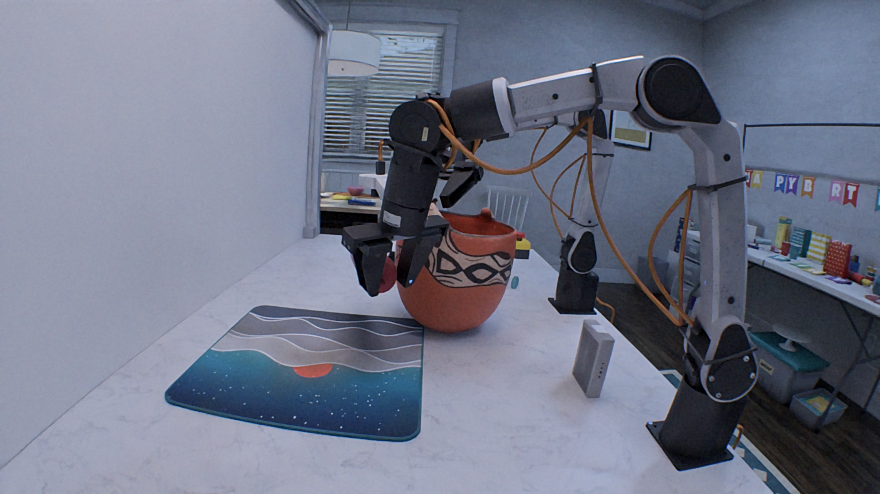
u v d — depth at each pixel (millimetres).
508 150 3355
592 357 475
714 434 327
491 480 328
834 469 934
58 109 267
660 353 2160
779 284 2235
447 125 367
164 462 276
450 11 3036
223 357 478
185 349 483
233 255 758
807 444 1143
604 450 370
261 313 637
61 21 234
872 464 859
